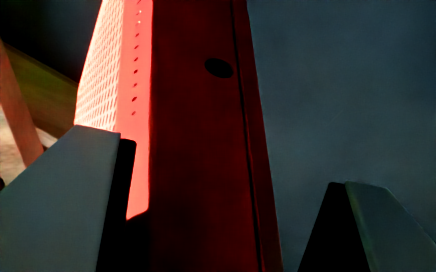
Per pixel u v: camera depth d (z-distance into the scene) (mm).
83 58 264
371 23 241
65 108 258
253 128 116
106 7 169
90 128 93
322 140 270
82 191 80
